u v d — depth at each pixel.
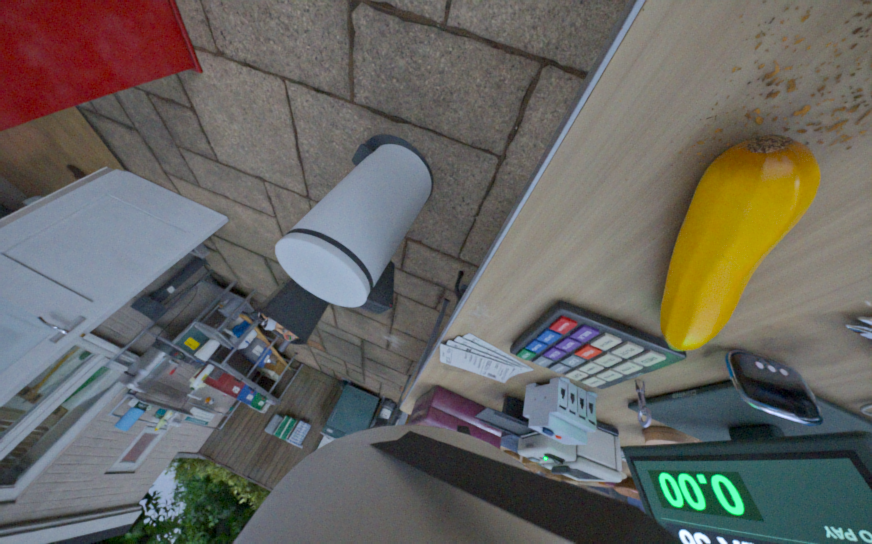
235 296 2.801
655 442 0.421
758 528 0.241
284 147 1.259
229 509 9.494
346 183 0.863
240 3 0.856
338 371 4.497
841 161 0.132
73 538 2.455
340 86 0.956
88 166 2.120
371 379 4.102
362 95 0.953
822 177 0.140
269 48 0.937
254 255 2.260
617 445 0.458
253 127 1.232
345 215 0.757
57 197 1.766
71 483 2.343
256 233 1.966
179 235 1.756
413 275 1.681
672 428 0.409
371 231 0.782
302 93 1.025
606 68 0.141
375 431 0.065
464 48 0.755
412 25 0.755
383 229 0.821
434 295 1.759
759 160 0.121
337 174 1.272
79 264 1.497
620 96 0.147
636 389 0.340
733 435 0.326
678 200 0.175
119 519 2.933
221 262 2.654
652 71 0.135
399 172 0.944
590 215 0.205
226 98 1.160
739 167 0.126
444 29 0.741
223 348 3.733
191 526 9.781
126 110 1.445
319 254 0.690
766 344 0.235
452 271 1.515
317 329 3.179
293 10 0.824
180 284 2.609
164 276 2.528
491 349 0.420
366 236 0.765
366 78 0.906
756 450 0.250
